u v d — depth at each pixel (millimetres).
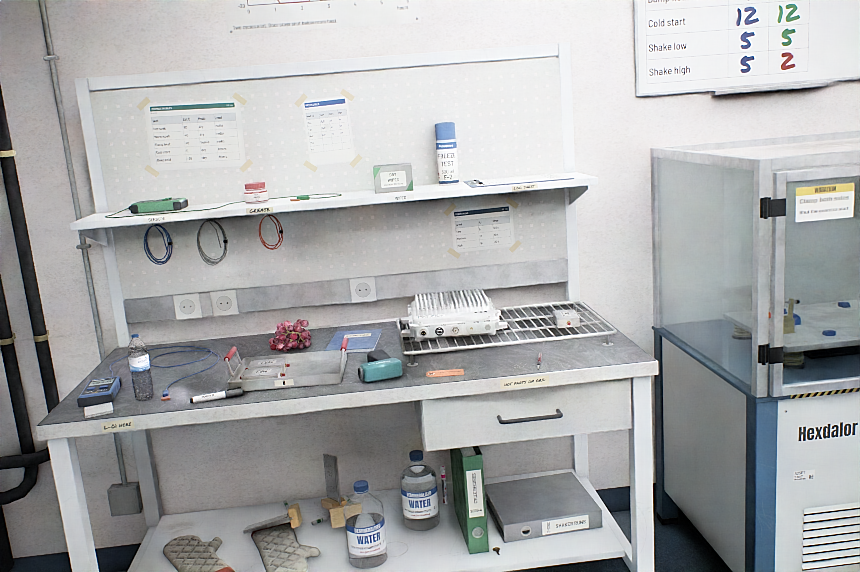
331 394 2056
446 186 2545
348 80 2559
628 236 2828
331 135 2588
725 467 2354
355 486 2374
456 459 2504
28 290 2593
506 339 2415
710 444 2446
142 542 2695
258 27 2563
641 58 2687
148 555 2567
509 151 2655
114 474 2831
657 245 2730
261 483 2890
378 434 2894
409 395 2072
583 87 2705
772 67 2735
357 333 2567
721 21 2686
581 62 2687
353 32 2598
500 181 2530
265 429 2849
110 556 2889
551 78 2618
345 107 2574
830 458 2169
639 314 2893
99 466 2820
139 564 2517
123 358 2536
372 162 2620
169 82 2515
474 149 2643
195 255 2628
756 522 2179
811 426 2143
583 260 2831
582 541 2449
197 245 2591
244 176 2591
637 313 2891
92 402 2101
